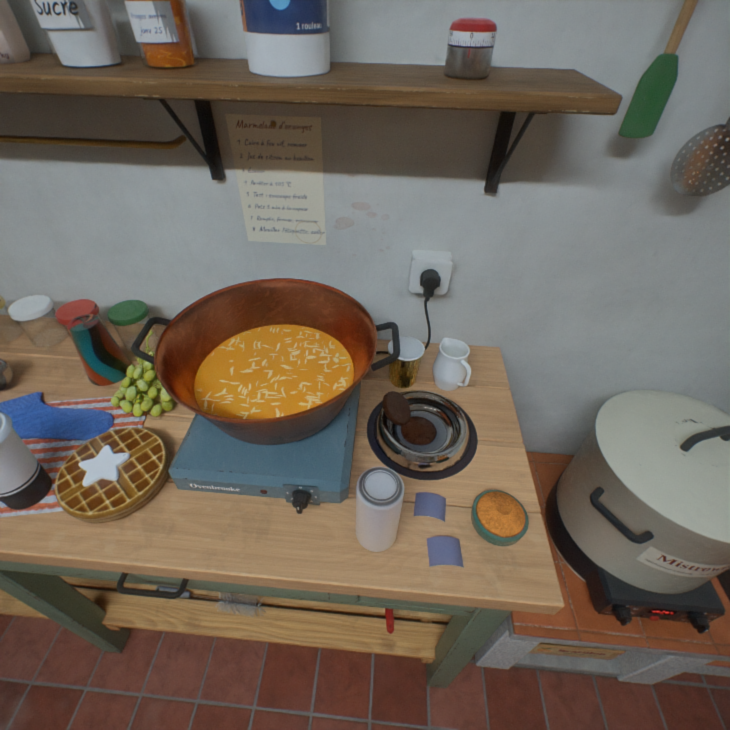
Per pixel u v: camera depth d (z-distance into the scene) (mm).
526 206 790
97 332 837
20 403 842
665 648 916
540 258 861
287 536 663
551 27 610
